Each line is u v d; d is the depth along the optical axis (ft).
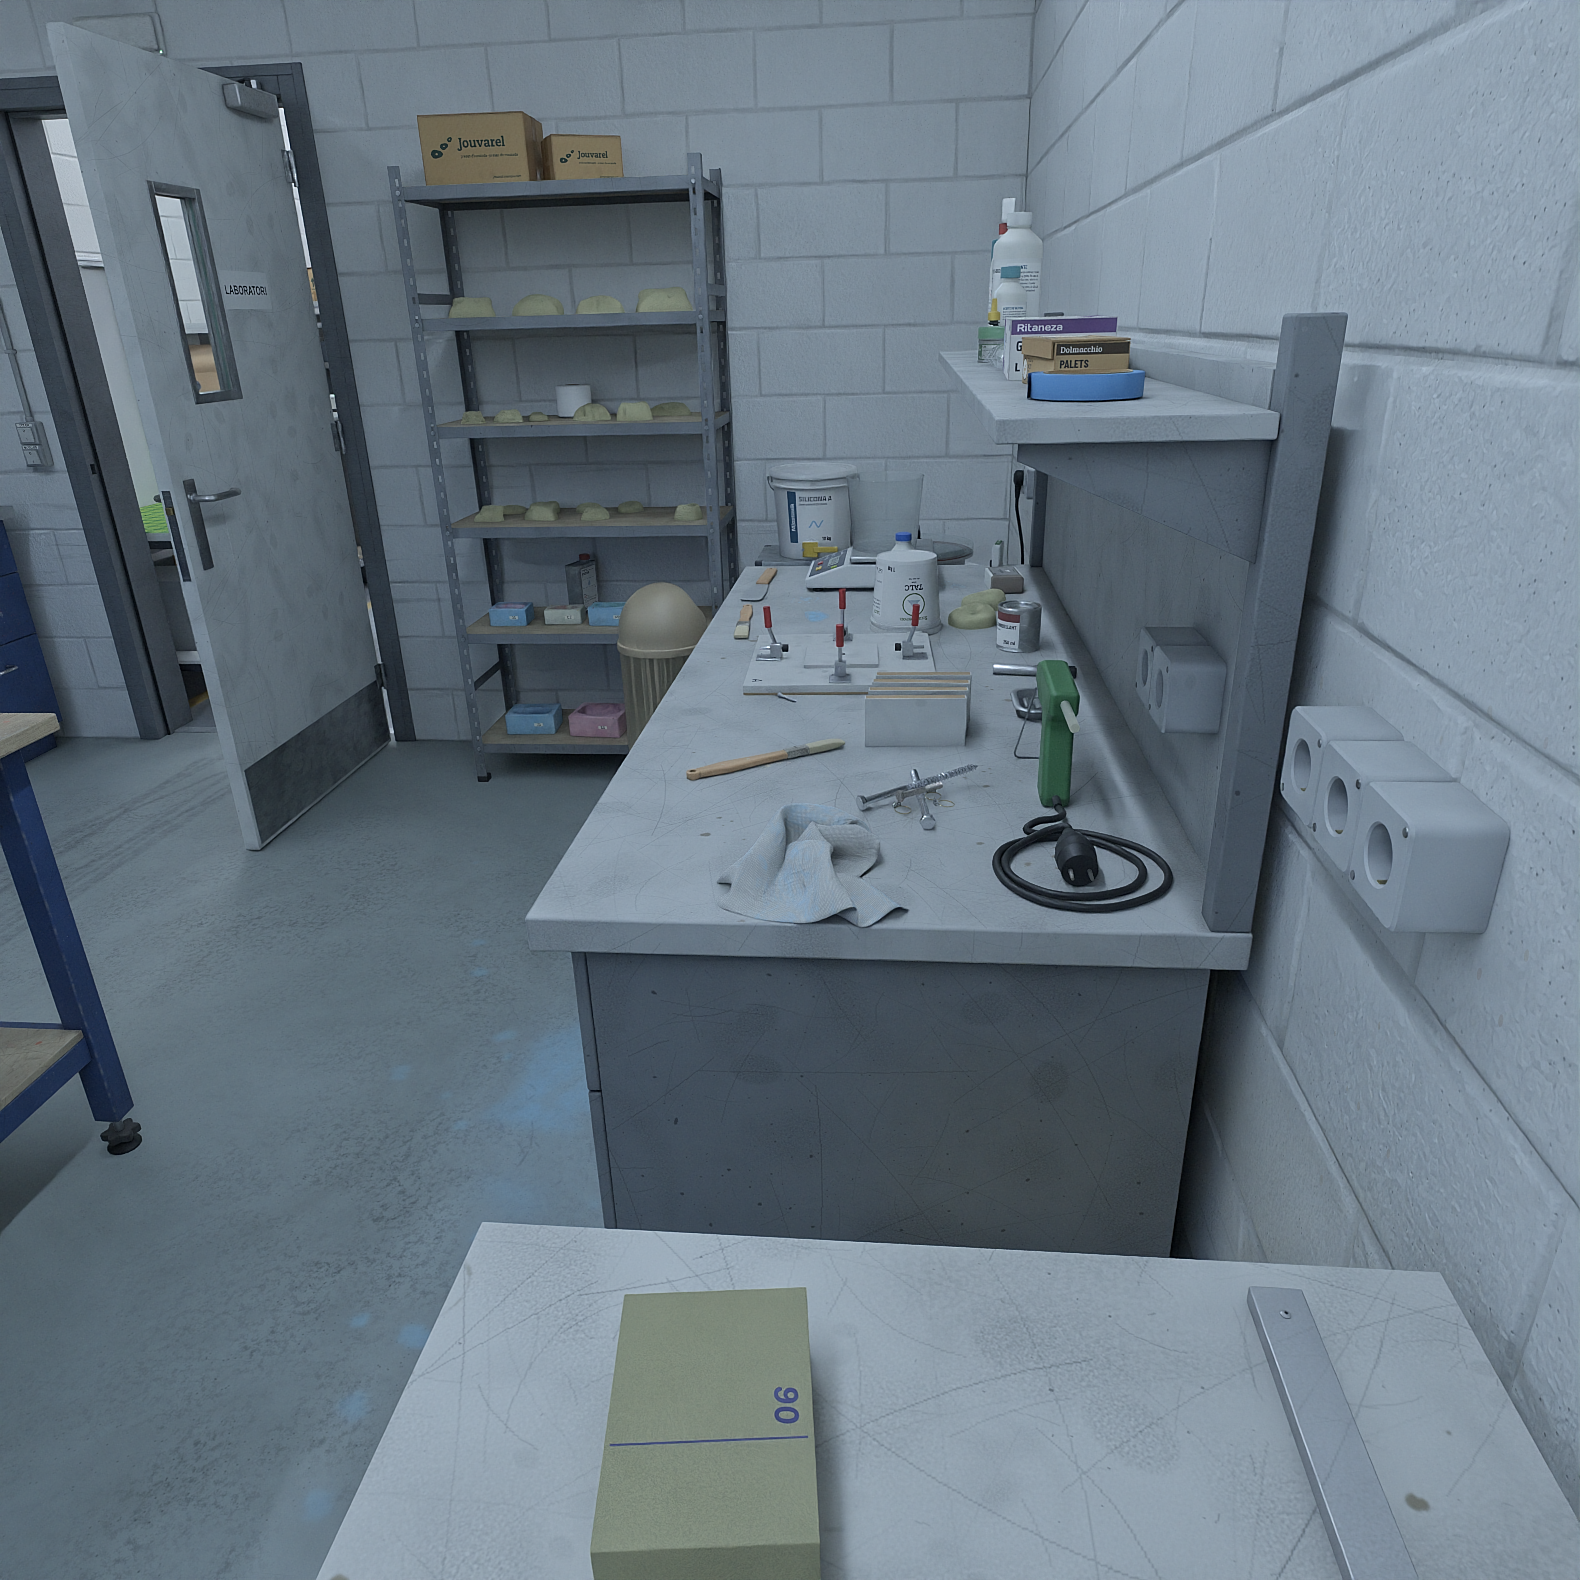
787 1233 4.153
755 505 12.386
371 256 11.744
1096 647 5.968
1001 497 12.099
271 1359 5.604
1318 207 3.163
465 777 12.749
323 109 11.238
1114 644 5.466
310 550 11.919
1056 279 8.645
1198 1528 1.762
